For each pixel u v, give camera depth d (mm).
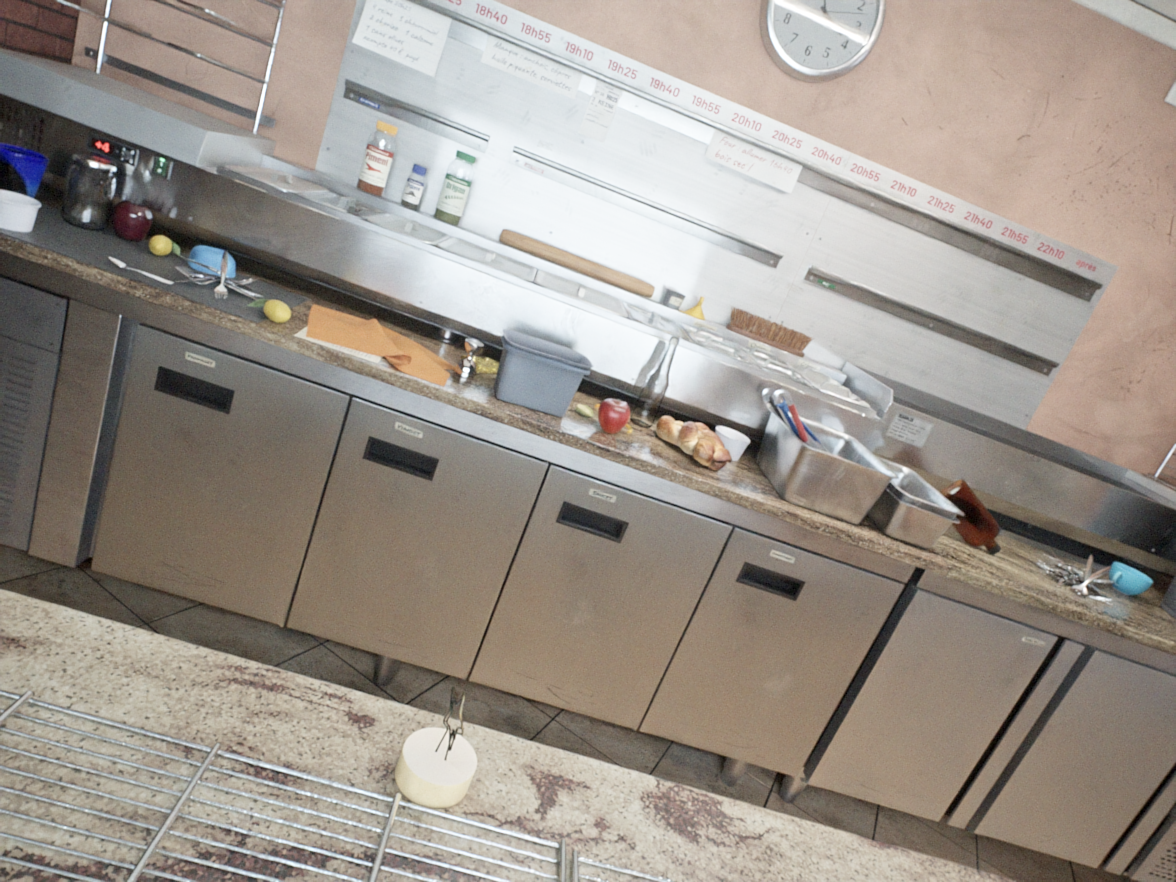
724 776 2137
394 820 557
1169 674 1936
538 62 2151
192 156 1781
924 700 1931
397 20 2106
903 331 2440
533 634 1835
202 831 495
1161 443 2592
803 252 2351
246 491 1696
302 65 2146
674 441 1836
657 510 1741
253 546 1740
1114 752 2001
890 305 2402
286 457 1674
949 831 2318
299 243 1848
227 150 1913
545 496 1722
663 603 1819
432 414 1657
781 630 1852
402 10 2099
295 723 606
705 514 1753
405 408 1650
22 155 1573
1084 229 2356
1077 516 2224
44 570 1939
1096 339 2469
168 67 2138
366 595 1788
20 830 455
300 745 588
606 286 2273
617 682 1886
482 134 2191
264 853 497
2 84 1721
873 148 2262
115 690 573
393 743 625
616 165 2254
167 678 601
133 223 1741
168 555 1740
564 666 1867
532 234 2310
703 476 1721
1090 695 1941
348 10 2106
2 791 472
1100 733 1980
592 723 2171
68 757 509
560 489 1717
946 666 1900
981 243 2349
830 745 1967
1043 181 2307
